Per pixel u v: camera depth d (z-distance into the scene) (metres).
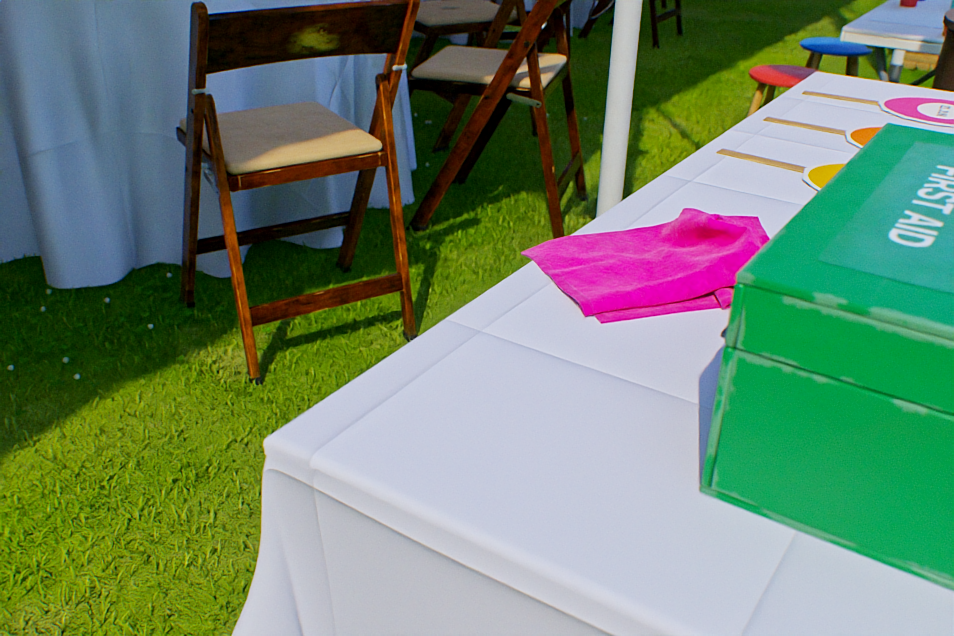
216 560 1.542
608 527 0.525
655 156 3.412
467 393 0.644
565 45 2.807
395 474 0.563
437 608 0.566
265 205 2.610
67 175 2.271
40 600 1.456
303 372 2.063
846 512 0.503
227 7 2.242
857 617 0.470
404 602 0.585
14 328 2.188
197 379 2.028
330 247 2.635
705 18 5.813
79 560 1.535
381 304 2.314
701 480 0.550
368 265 2.542
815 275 0.484
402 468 0.569
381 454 0.580
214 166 1.871
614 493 0.552
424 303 2.366
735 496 0.540
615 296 0.749
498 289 0.786
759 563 0.503
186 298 2.286
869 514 0.496
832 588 0.487
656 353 0.698
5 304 2.311
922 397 0.456
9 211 2.456
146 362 2.077
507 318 0.741
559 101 4.068
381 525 0.563
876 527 0.497
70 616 1.429
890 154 0.664
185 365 2.078
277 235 2.299
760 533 0.524
